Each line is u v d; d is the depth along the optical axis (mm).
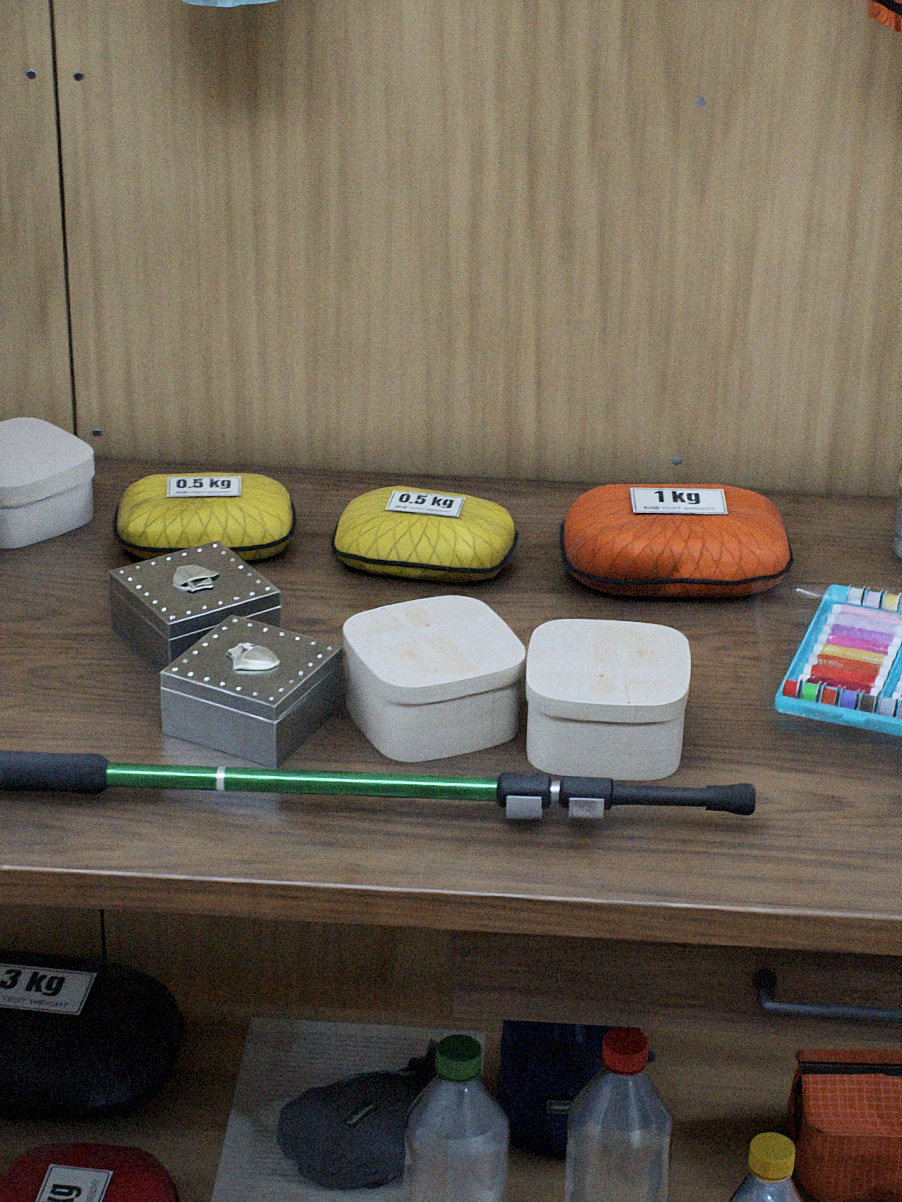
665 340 2120
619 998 1759
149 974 2466
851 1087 2188
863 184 2046
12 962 2327
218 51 2031
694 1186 2222
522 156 2054
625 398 2147
